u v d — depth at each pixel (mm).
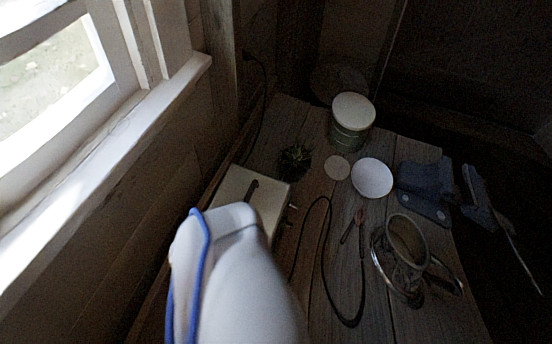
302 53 2030
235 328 214
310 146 947
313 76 1794
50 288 497
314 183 845
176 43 615
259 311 213
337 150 931
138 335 574
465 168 758
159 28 553
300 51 1954
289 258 686
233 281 237
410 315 652
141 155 604
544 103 1760
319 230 736
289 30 1271
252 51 1085
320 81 1752
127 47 551
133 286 711
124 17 503
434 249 721
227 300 230
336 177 853
